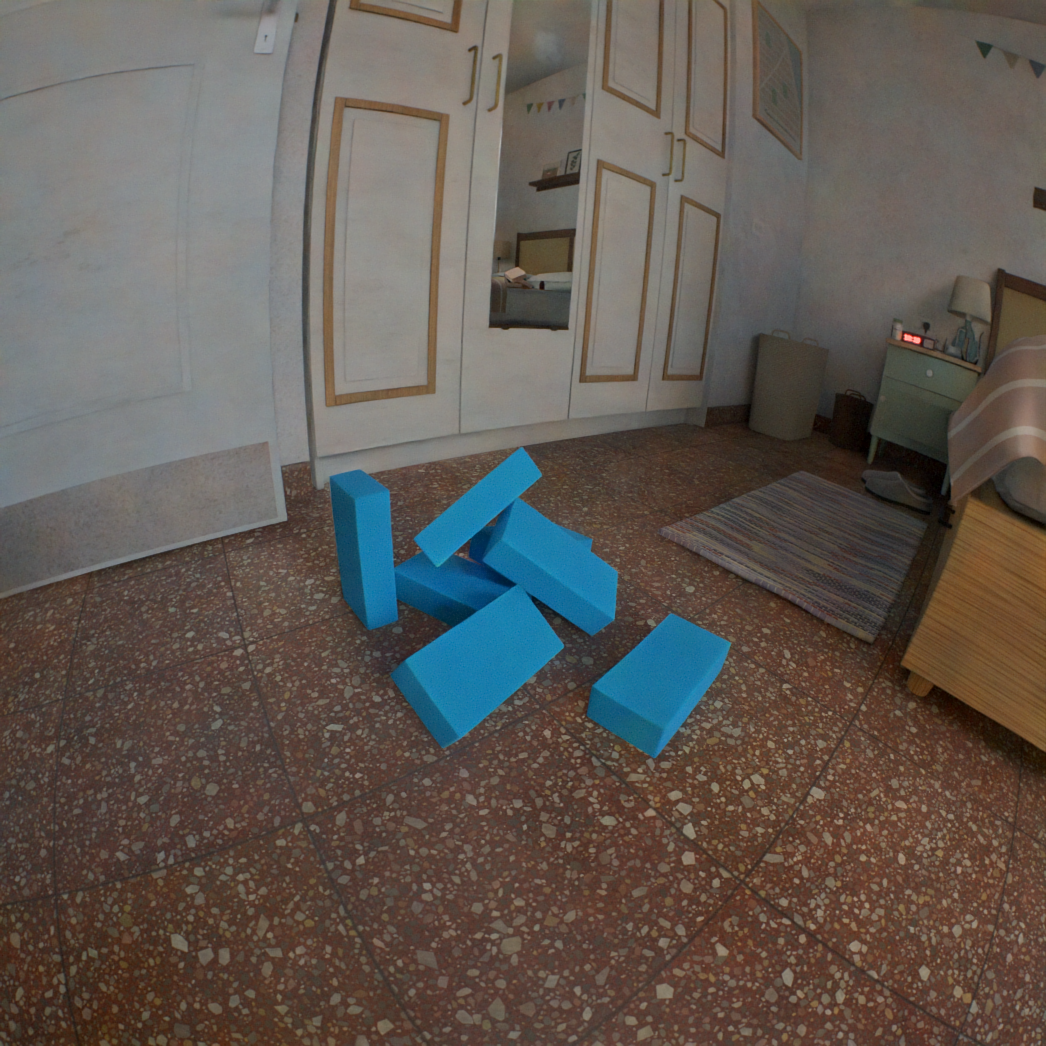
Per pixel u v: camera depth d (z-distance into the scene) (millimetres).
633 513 1104
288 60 605
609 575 721
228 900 286
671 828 412
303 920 292
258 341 755
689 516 1114
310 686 548
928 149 1335
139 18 312
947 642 492
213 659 557
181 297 627
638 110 1191
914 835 358
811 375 1901
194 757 413
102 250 496
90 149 395
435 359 1144
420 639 656
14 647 454
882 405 1706
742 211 1670
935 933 246
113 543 683
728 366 1983
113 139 416
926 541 1102
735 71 1338
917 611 775
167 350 648
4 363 434
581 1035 232
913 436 1616
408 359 1101
